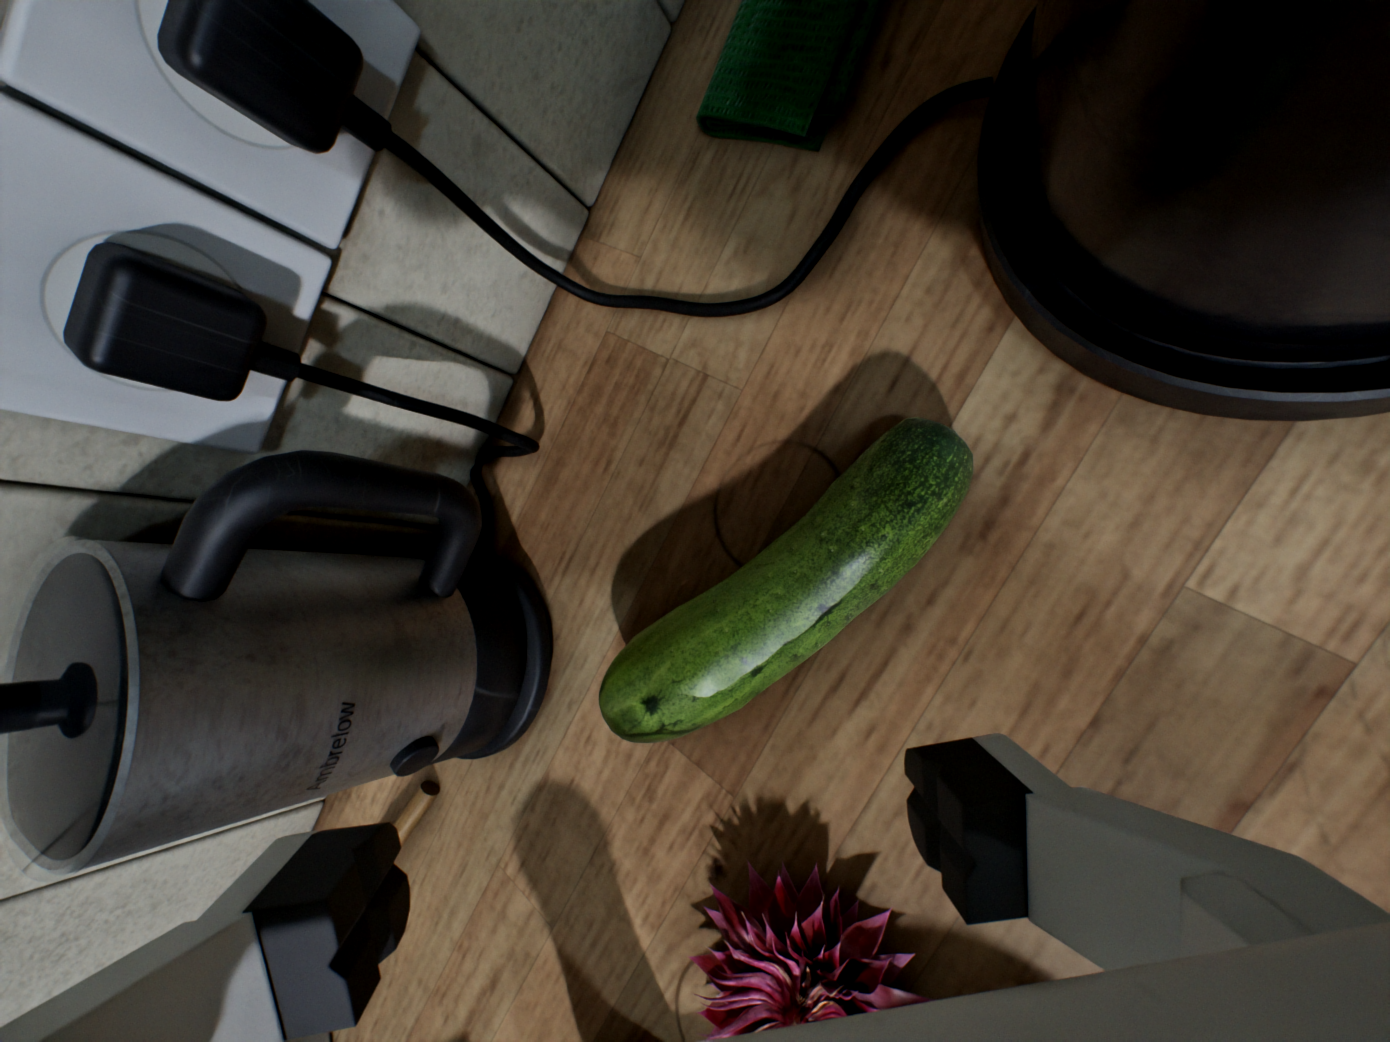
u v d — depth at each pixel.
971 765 0.080
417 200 0.236
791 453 0.243
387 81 0.203
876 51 0.241
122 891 0.283
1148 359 0.172
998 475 0.206
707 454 0.261
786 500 0.242
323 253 0.214
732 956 0.216
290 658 0.186
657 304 0.274
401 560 0.257
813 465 0.238
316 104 0.172
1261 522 0.173
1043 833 0.071
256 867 0.074
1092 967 0.182
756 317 0.256
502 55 0.235
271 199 0.194
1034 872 0.073
